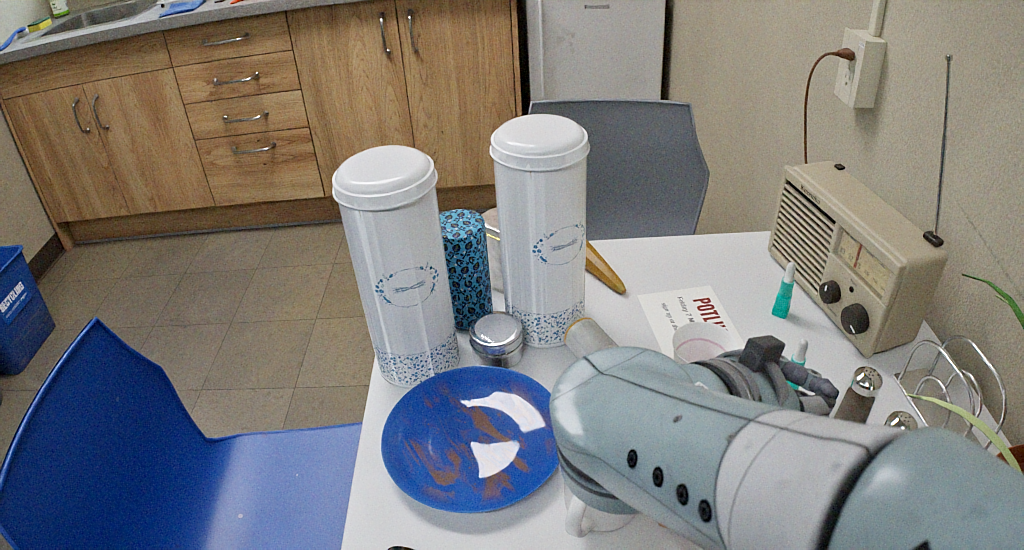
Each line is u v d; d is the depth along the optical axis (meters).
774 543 0.175
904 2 0.793
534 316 0.767
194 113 2.119
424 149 2.258
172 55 1.985
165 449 0.893
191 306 2.095
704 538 0.216
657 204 1.379
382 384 0.756
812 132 1.148
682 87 2.055
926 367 0.722
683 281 0.889
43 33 2.036
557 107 1.296
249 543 0.889
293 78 2.071
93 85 2.019
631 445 0.265
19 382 1.798
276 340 1.938
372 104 2.146
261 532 0.906
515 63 2.082
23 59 1.928
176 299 2.132
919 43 0.774
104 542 0.708
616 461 0.274
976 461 0.144
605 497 0.312
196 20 1.884
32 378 1.813
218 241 2.428
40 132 2.105
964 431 0.631
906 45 0.806
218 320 2.028
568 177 0.664
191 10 1.892
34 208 2.257
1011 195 0.627
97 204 2.311
